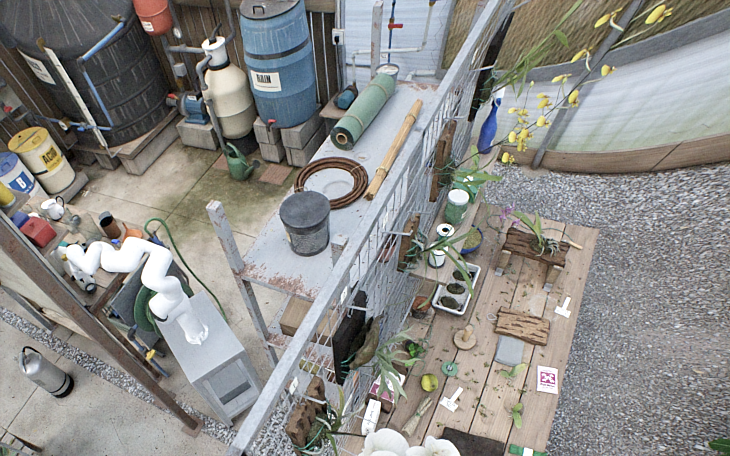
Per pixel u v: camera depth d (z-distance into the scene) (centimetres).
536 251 168.9
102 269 226.3
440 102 102.9
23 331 333.4
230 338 209.1
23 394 301.5
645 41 263.6
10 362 319.5
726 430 216.2
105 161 417.3
